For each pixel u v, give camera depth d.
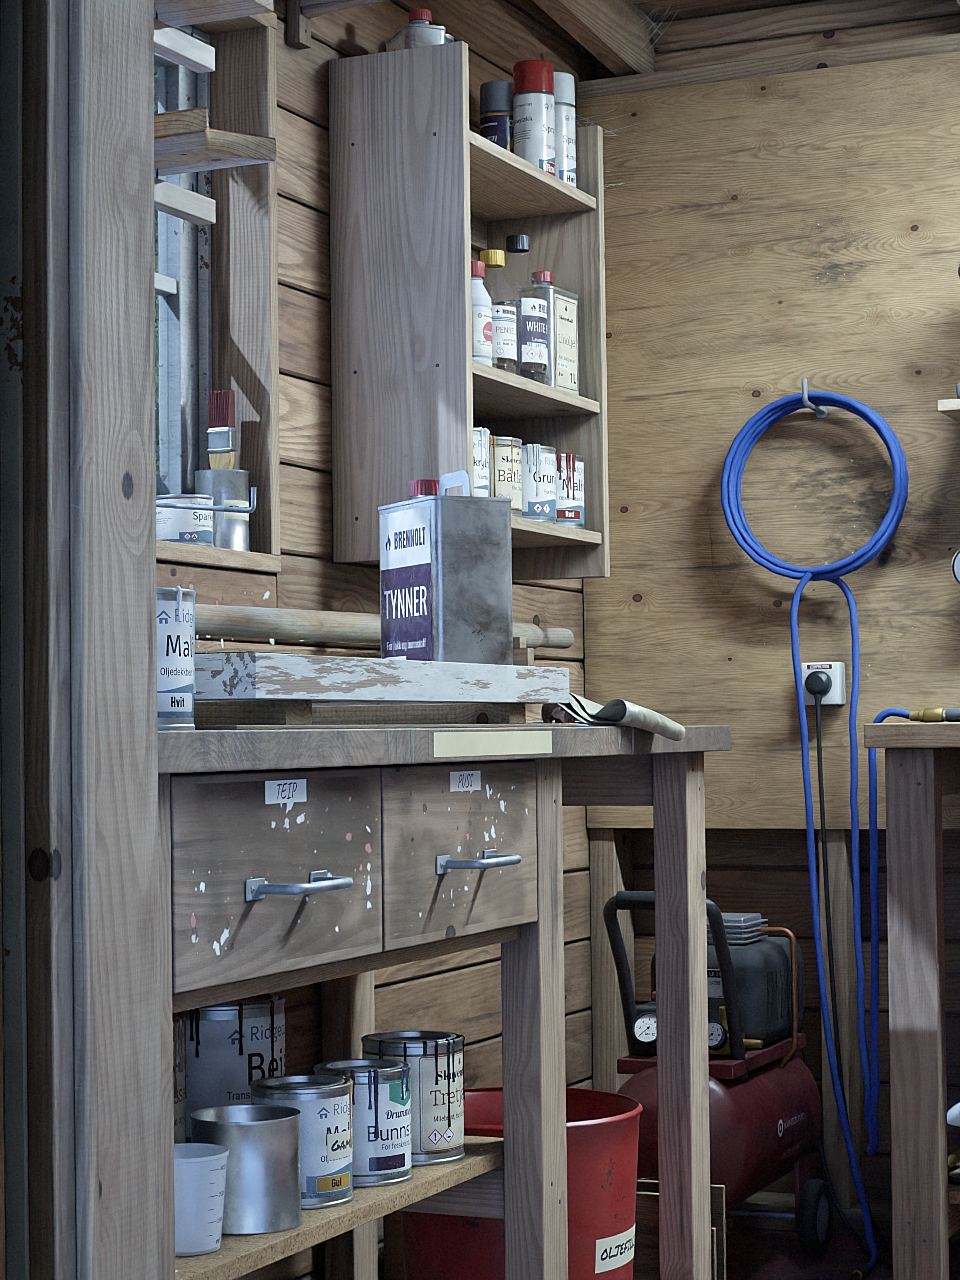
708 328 4.182
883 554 4.040
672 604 4.194
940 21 4.138
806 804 3.983
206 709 2.166
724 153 4.179
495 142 3.797
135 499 1.807
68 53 1.738
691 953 3.080
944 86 4.019
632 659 4.222
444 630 2.836
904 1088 3.396
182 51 2.082
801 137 4.121
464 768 2.451
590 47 4.161
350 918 2.209
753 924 3.859
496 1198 2.645
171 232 3.234
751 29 4.281
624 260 4.251
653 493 4.215
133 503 1.804
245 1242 2.160
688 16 4.334
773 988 3.785
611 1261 2.837
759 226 4.148
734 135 4.172
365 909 2.237
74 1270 1.702
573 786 3.160
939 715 3.564
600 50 4.175
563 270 3.821
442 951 2.441
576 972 4.189
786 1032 3.865
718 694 4.154
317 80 3.385
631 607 4.226
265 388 3.227
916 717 3.584
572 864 4.190
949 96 4.015
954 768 3.566
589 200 3.772
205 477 3.163
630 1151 2.872
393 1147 2.431
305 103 3.350
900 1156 3.396
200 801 1.969
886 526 3.953
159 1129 1.812
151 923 1.811
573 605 4.226
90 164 1.740
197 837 1.963
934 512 4.006
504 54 4.009
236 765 1.963
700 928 3.116
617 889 4.251
